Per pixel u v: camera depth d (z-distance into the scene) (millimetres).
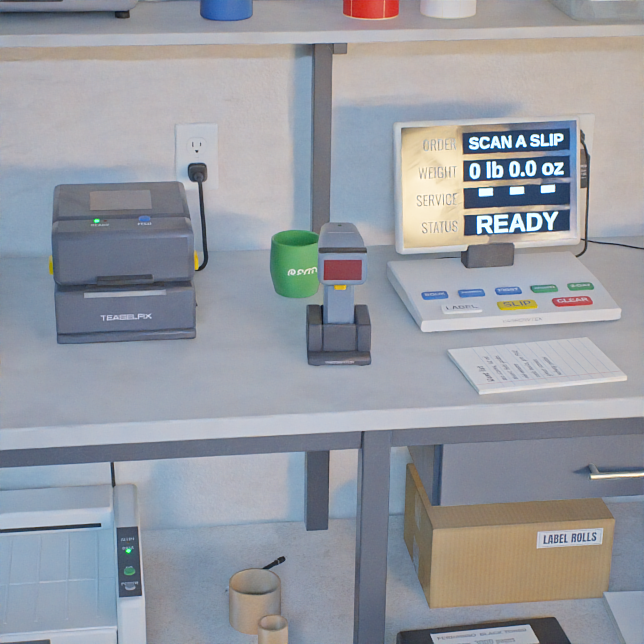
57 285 2239
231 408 2071
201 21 2317
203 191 2605
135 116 2540
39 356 2219
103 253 2203
